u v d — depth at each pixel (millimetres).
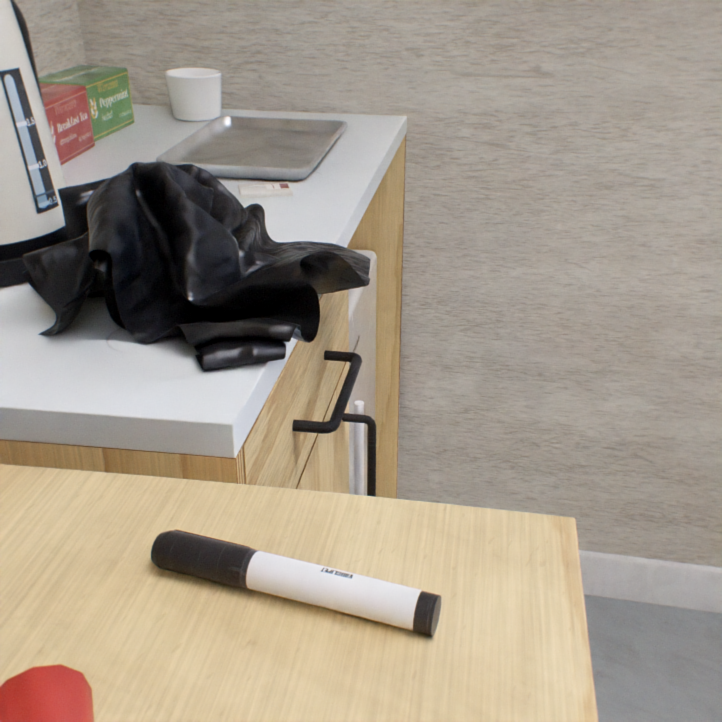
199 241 646
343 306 917
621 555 1698
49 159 766
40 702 303
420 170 1439
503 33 1332
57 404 568
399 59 1371
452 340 1561
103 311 700
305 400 758
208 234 653
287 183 1016
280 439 675
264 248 818
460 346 1564
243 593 410
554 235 1450
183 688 362
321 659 375
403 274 1522
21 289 740
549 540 444
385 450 1629
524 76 1352
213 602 405
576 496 1659
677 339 1493
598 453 1612
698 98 1329
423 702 355
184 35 1410
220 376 602
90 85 1184
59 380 597
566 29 1316
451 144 1413
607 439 1596
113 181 640
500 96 1370
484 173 1424
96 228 611
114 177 644
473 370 1580
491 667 371
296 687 362
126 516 463
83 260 658
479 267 1494
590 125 1368
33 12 1298
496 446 1641
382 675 367
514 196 1432
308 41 1382
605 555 1697
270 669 370
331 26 1367
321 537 446
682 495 1621
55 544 444
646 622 1672
